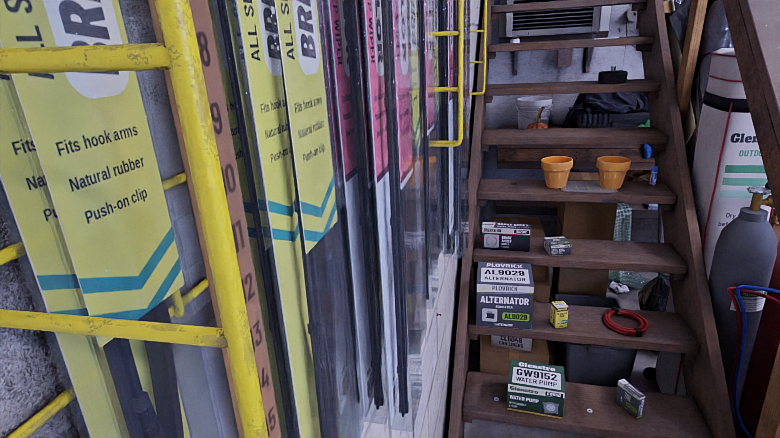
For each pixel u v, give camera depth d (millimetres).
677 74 2448
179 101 108
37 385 221
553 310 1974
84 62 110
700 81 2200
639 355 2793
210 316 349
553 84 2641
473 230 2183
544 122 3448
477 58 2838
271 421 248
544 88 2558
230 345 131
